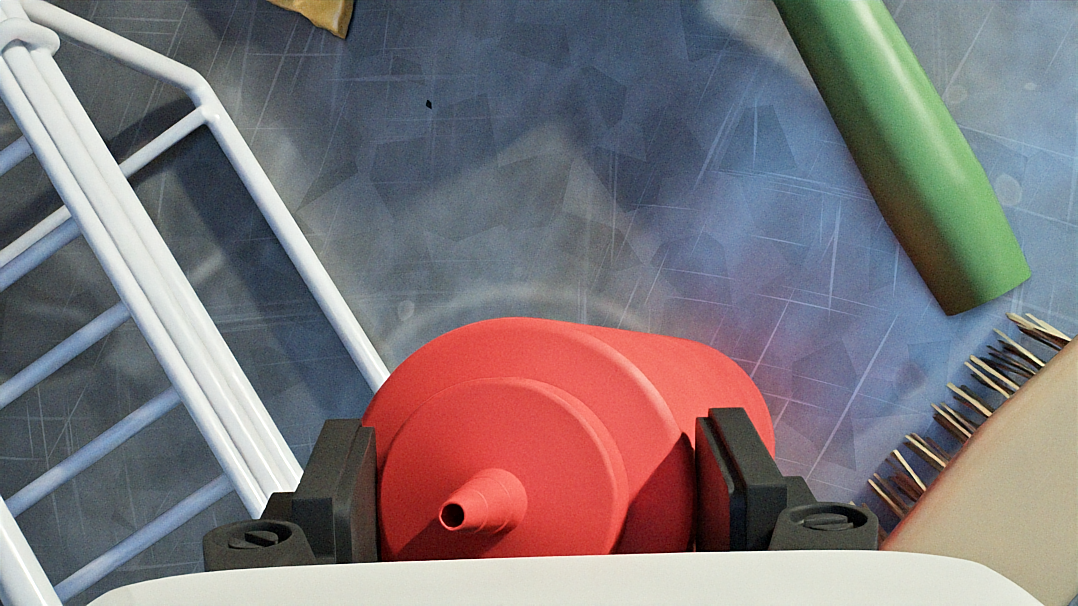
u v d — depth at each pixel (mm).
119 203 310
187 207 419
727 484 196
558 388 229
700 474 225
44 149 301
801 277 381
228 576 154
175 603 146
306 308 410
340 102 410
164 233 420
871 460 375
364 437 221
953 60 375
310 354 409
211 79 419
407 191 405
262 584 150
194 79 408
